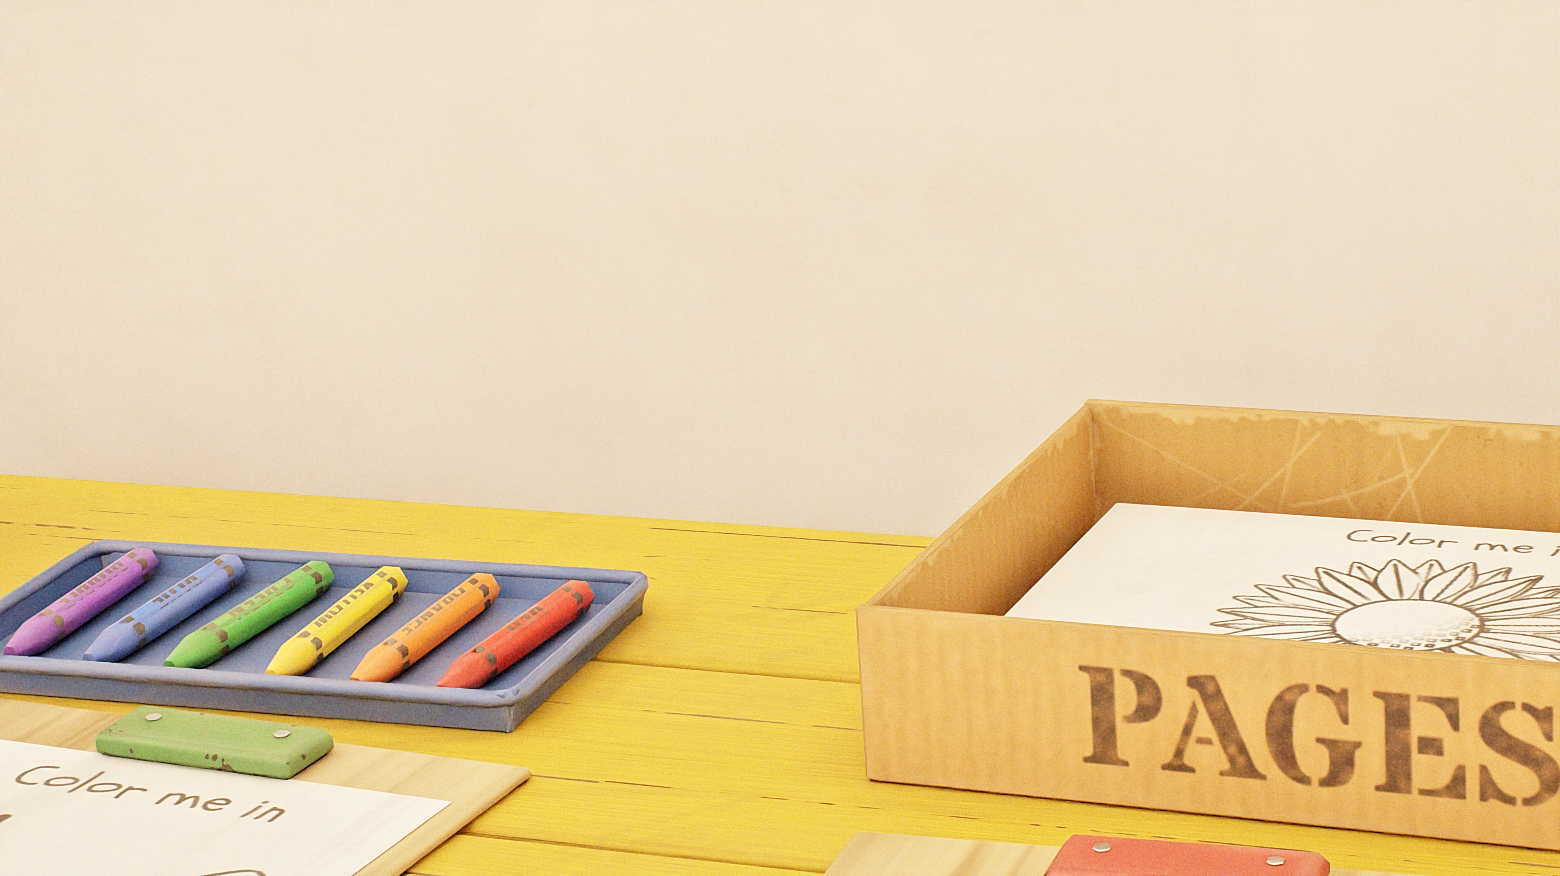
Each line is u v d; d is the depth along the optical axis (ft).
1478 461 4.239
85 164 5.225
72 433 5.379
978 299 4.768
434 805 3.811
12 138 5.255
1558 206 4.418
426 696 4.034
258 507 4.877
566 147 4.932
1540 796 3.531
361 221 5.081
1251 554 4.186
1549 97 4.382
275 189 5.117
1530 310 4.470
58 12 5.159
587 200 4.945
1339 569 4.117
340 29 5.002
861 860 3.606
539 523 4.731
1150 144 4.605
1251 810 3.660
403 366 5.128
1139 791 3.704
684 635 4.293
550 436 5.078
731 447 4.979
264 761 3.904
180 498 4.939
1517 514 4.239
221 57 5.086
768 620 4.322
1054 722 3.719
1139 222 4.643
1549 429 4.194
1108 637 3.665
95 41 5.153
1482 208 4.456
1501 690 3.514
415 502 4.852
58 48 5.179
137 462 5.349
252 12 5.046
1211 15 4.520
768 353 4.914
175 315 5.244
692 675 4.169
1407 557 4.140
